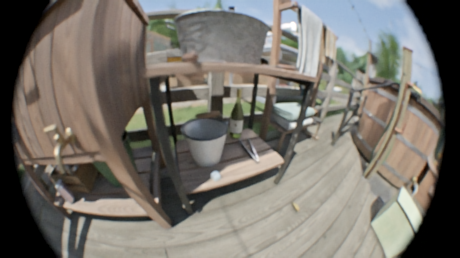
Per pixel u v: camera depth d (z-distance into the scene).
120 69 0.227
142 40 0.385
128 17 0.195
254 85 0.746
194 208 0.518
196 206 0.530
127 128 1.140
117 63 0.205
